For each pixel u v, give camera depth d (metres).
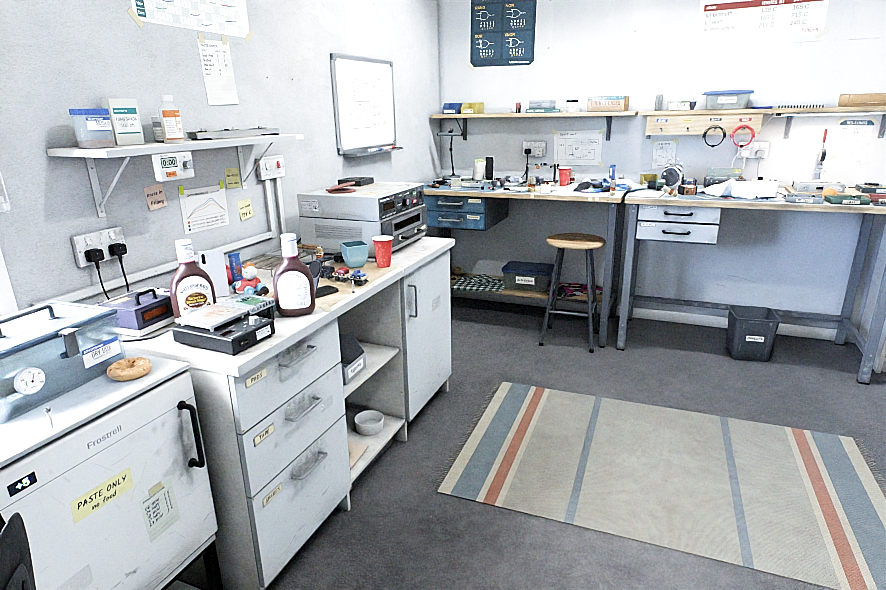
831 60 2.920
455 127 3.796
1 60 1.374
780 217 3.221
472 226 3.331
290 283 1.582
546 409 2.606
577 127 3.494
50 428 1.078
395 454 2.297
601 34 3.287
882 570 1.698
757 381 2.839
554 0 3.328
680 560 1.745
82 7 1.537
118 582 1.228
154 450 1.275
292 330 1.525
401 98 3.270
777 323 2.948
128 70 1.678
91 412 1.131
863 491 2.034
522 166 3.701
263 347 1.420
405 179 3.430
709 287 3.483
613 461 2.221
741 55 3.059
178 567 1.406
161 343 1.458
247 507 1.473
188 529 1.398
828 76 2.944
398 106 3.247
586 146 3.505
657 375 2.918
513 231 3.862
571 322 3.645
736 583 1.661
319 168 2.604
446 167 3.908
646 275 3.608
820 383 2.809
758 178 3.062
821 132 3.028
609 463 2.209
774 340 3.316
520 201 3.778
